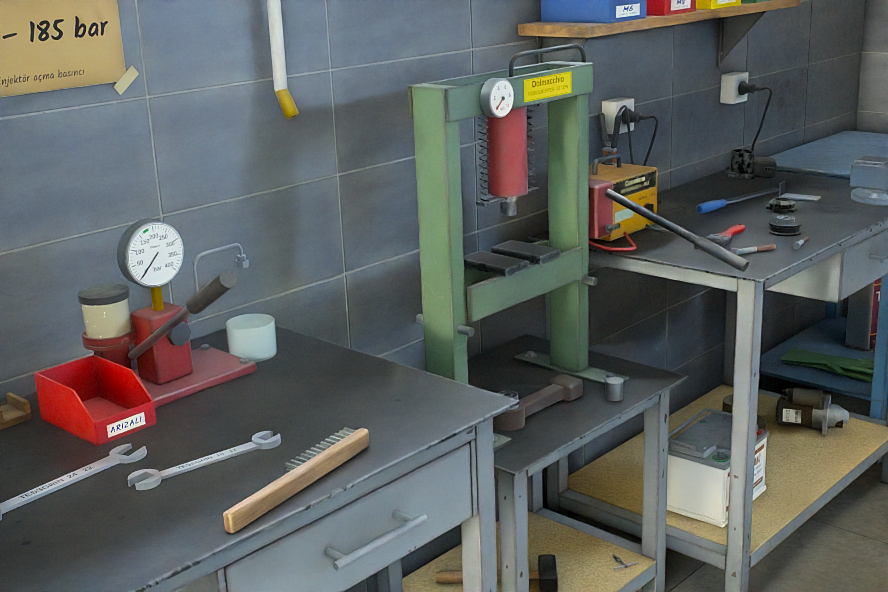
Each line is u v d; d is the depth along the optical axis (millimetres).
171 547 1335
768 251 2512
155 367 1774
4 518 1419
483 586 1783
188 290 2039
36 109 1764
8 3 1698
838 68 3866
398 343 2478
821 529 3021
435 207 2090
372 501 1554
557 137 2359
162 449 1596
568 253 2350
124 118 1880
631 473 2988
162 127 1937
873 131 4022
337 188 2261
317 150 2204
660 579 2603
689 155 3243
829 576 2804
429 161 2070
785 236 2627
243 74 2042
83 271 1876
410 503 1614
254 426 1660
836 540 2965
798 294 2760
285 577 1456
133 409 1646
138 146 1910
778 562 2874
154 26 1891
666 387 2408
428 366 2214
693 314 3430
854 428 3200
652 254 2525
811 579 2794
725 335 3494
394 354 2474
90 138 1841
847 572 2818
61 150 1807
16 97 1736
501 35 2545
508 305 2231
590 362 2564
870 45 3952
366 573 1571
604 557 2593
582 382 2365
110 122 1863
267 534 1419
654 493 2526
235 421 1680
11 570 1299
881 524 3034
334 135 2233
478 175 2574
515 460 2102
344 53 2210
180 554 1319
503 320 2740
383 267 2400
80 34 1793
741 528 2535
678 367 3425
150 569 1290
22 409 1714
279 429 1646
